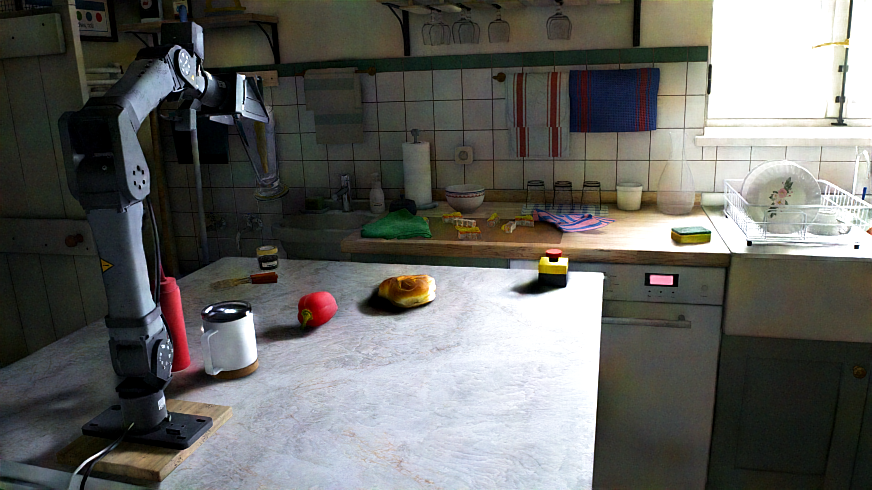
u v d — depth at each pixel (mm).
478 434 927
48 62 1646
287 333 1323
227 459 885
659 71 2081
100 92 2259
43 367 1195
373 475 840
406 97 2392
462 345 1234
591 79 2119
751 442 1818
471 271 1688
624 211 2170
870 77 2230
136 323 876
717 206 2197
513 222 1970
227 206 2716
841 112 2284
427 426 954
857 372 1653
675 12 2091
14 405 1050
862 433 1721
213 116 1213
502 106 2310
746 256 1644
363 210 2542
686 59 2112
